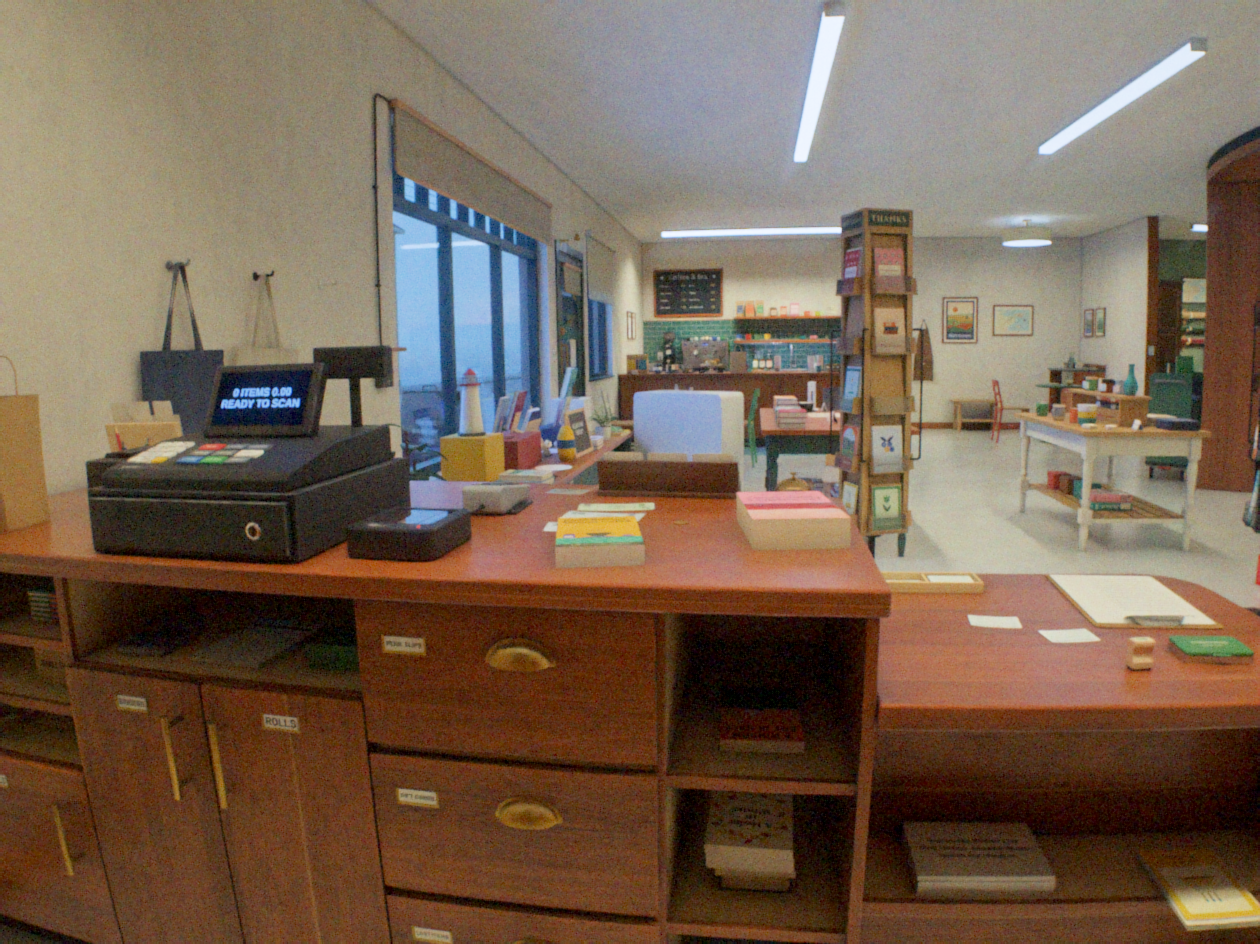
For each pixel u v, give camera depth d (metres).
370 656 1.149
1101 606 1.352
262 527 1.155
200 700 1.212
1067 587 1.471
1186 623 1.240
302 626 1.455
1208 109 4.682
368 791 1.182
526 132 5.673
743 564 1.141
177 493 1.187
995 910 1.071
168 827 1.262
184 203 2.262
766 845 1.201
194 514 1.172
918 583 1.488
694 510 1.529
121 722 1.247
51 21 1.697
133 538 1.197
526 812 1.121
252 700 1.194
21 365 1.700
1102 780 1.202
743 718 1.255
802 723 1.270
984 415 11.504
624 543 1.150
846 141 6.001
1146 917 1.218
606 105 5.070
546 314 6.592
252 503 1.153
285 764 1.201
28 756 1.325
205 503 1.166
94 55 1.853
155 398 2.117
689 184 7.664
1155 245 8.907
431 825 1.173
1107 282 10.152
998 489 6.643
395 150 3.630
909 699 1.035
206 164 2.353
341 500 1.291
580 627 1.091
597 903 1.147
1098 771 1.202
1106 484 5.544
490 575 1.104
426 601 1.104
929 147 6.125
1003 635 1.251
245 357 2.536
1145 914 1.218
